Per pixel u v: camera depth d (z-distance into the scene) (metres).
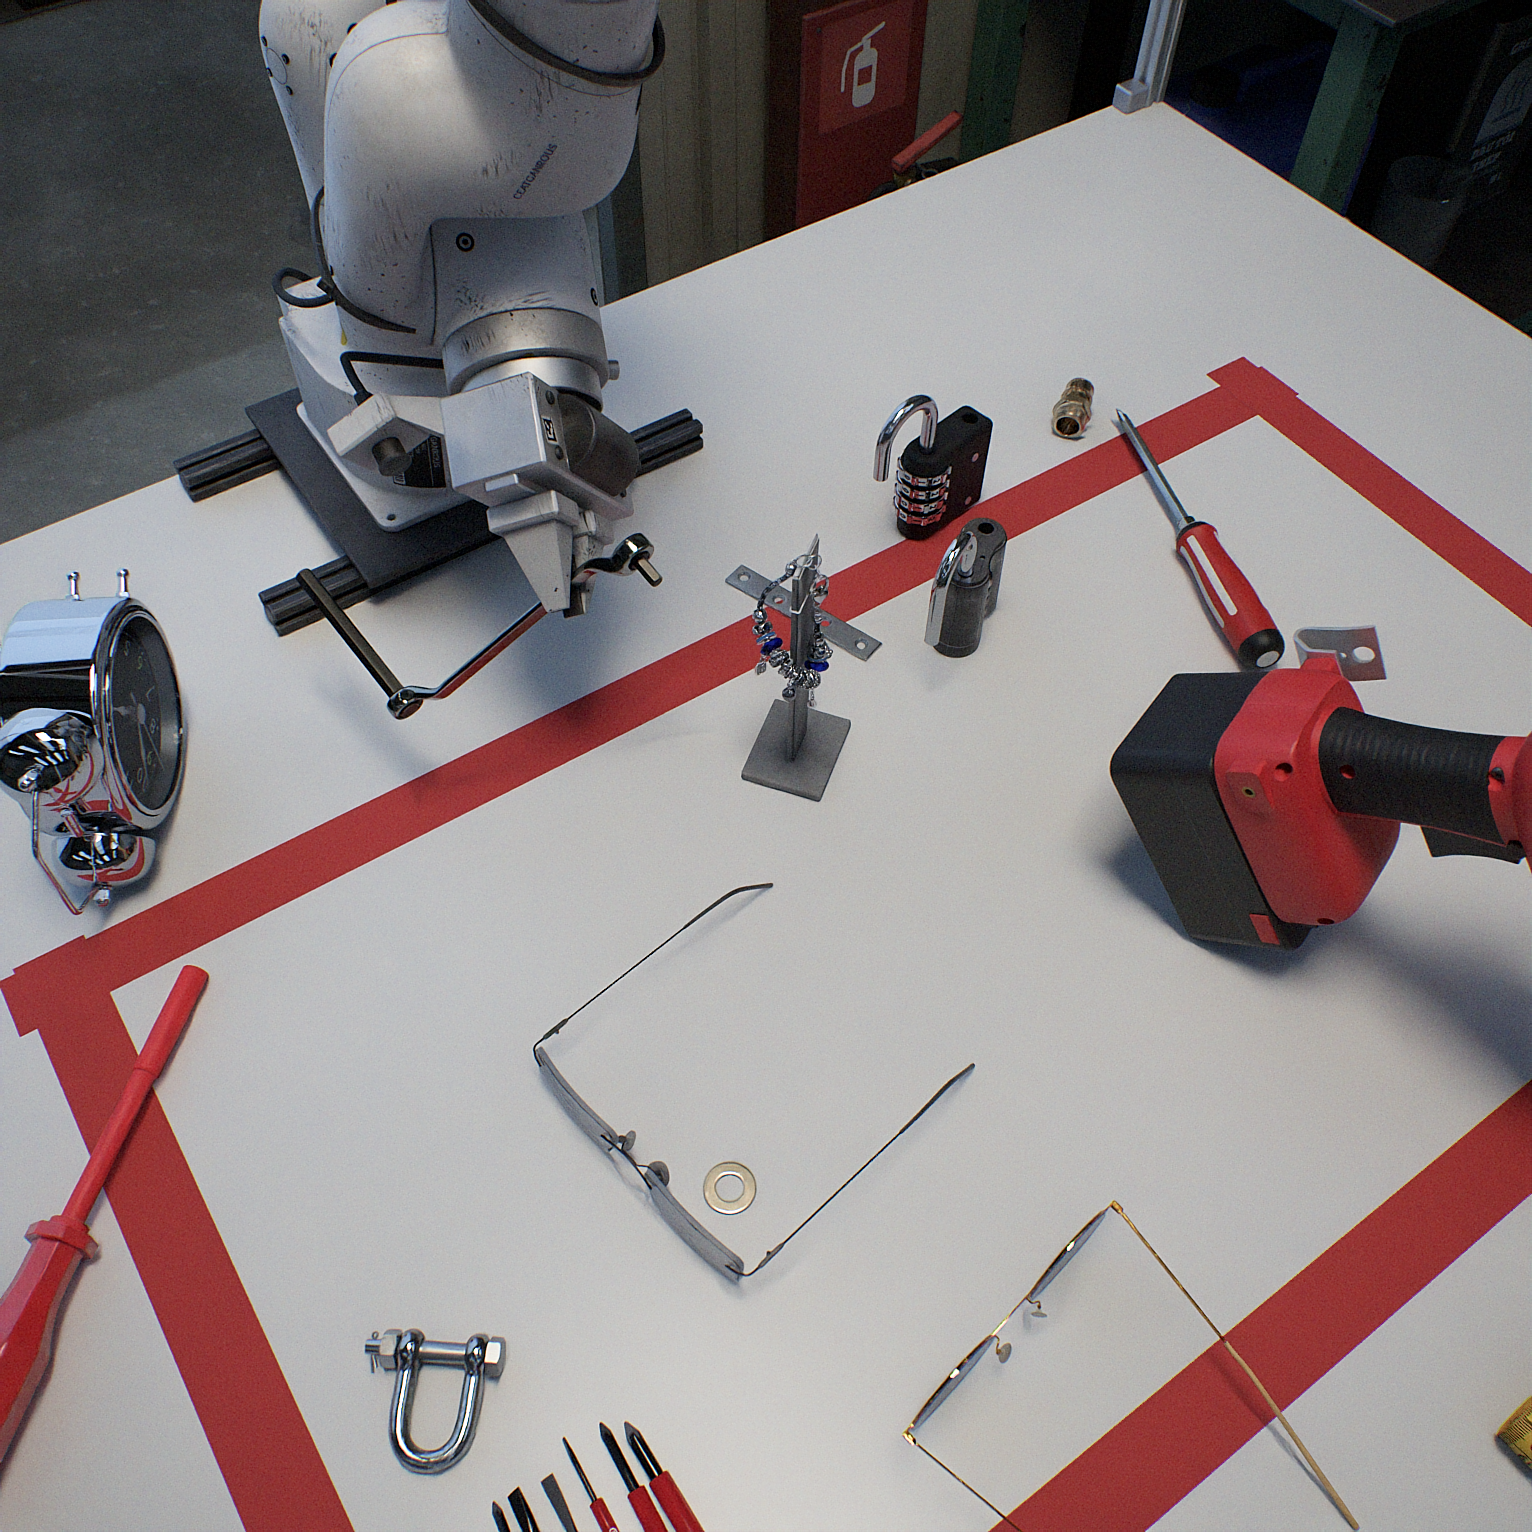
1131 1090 0.664
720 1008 0.686
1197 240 1.055
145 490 0.891
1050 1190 0.636
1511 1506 0.563
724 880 0.728
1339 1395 0.587
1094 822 0.751
